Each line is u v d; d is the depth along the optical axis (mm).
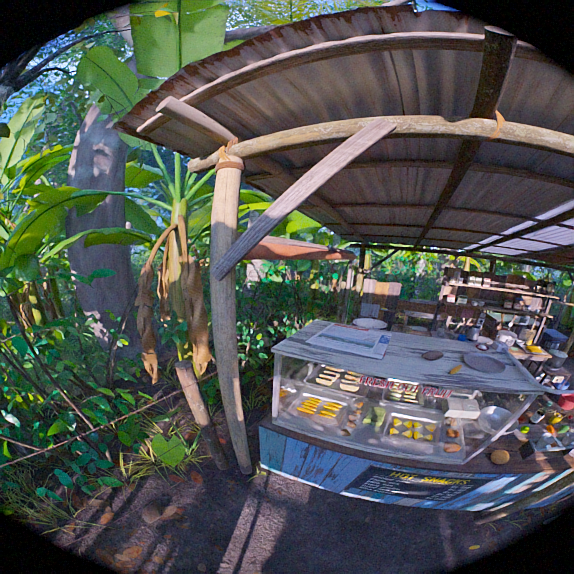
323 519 550
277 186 1068
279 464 916
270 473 1002
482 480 333
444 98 228
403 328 2432
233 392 733
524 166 360
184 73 211
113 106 683
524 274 3378
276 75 249
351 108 356
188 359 1522
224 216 567
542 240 1000
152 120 374
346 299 2631
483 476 344
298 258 1143
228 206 562
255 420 1623
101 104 629
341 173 825
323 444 719
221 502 677
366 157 651
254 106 381
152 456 930
